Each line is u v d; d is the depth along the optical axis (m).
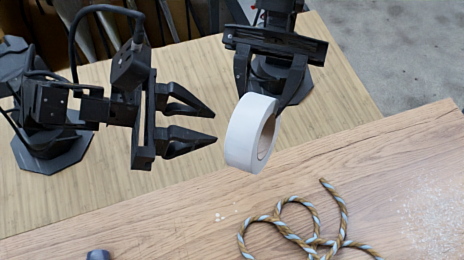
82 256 0.836
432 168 0.958
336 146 0.982
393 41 2.400
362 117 1.214
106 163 1.117
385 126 1.014
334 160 0.962
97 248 0.845
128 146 1.146
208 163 1.124
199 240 0.857
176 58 1.315
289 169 0.947
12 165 1.108
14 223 1.026
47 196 1.065
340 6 2.541
